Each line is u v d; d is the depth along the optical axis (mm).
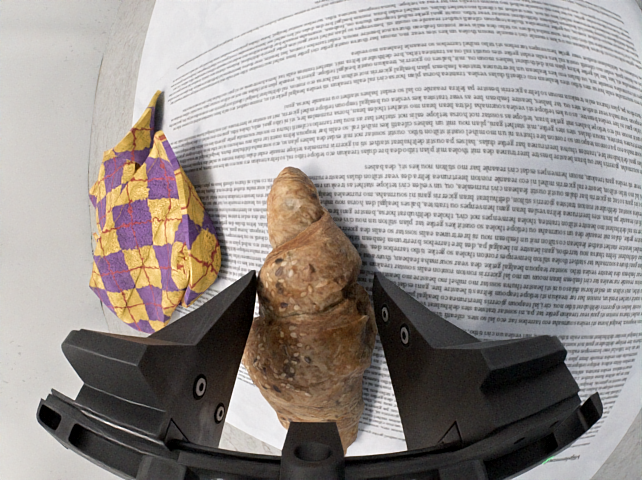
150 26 206
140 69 216
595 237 78
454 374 58
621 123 61
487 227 105
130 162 197
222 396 86
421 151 114
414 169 117
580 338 84
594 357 79
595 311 80
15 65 145
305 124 138
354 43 119
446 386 61
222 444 233
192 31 173
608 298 75
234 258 174
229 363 93
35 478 117
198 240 160
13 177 199
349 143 129
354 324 108
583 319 83
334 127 131
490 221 104
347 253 114
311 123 136
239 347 102
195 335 74
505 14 79
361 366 109
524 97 87
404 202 121
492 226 104
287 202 117
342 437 123
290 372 105
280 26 136
